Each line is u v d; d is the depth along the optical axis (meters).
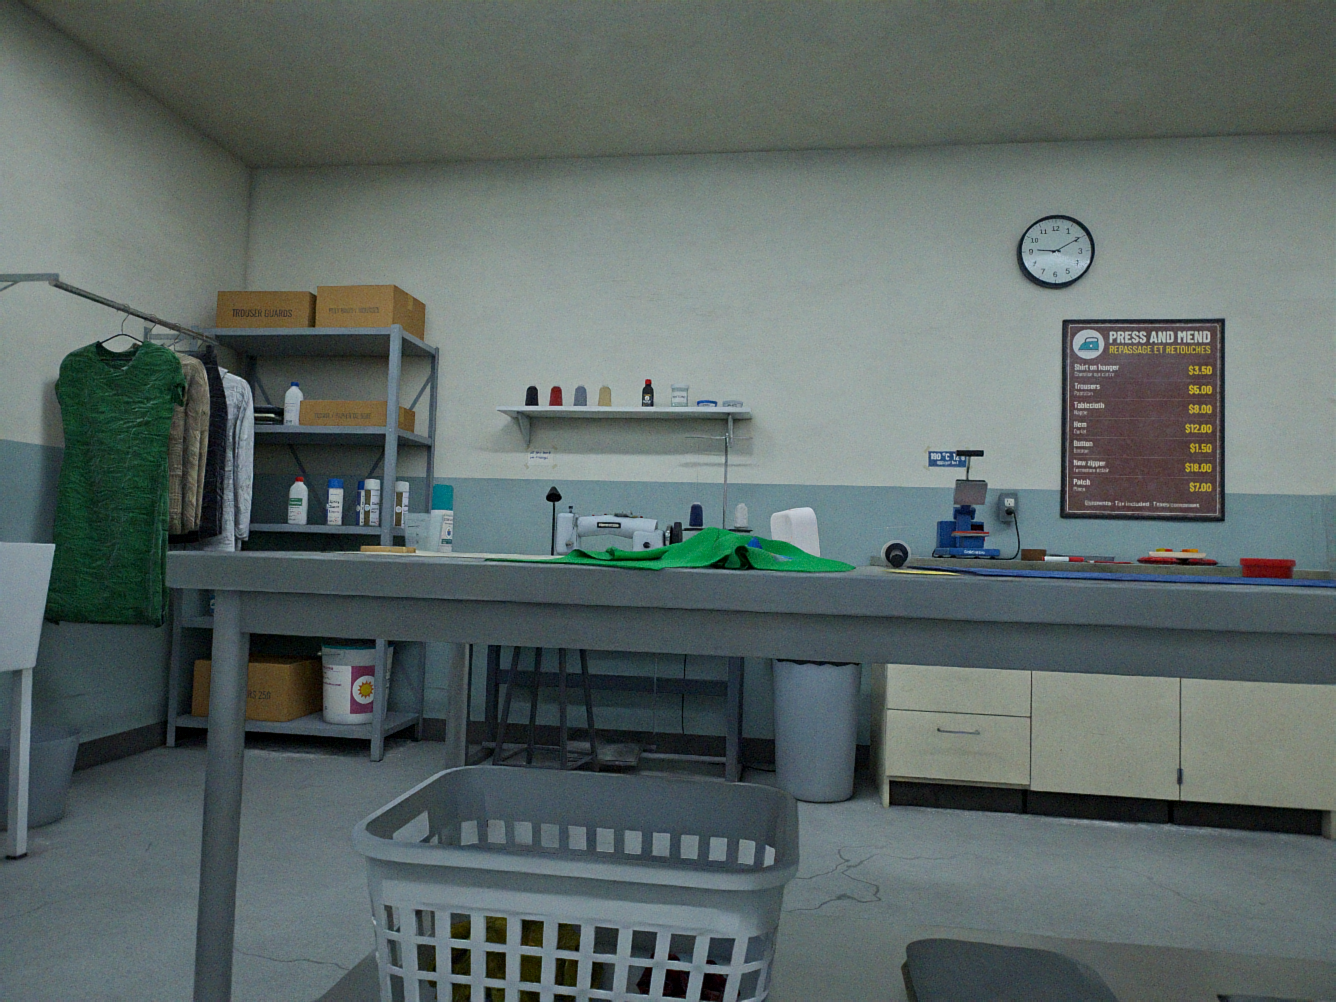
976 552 3.190
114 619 2.978
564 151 3.918
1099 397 3.601
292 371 4.126
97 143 3.279
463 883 1.100
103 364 3.011
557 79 3.316
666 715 3.793
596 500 3.886
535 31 3.011
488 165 4.040
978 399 3.675
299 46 3.148
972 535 3.229
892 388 3.728
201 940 0.957
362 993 1.253
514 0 2.843
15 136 2.936
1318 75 3.128
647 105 3.489
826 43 3.027
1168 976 1.382
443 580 0.905
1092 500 3.584
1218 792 2.939
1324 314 3.501
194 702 3.728
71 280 3.177
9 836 2.362
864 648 0.880
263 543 4.102
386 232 4.095
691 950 1.397
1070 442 3.608
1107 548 3.572
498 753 2.777
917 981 1.205
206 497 3.209
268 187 4.193
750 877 1.036
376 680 3.544
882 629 0.879
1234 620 0.796
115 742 3.436
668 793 1.448
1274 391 3.513
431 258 4.056
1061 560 3.085
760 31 2.970
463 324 4.017
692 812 1.438
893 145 3.762
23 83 2.961
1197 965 1.424
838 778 3.152
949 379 3.696
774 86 3.317
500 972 1.206
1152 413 3.569
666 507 3.840
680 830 1.436
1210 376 3.545
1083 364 3.617
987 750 3.050
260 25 3.027
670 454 3.849
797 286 3.808
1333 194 3.520
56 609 2.988
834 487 3.741
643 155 3.933
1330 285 3.504
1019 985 1.188
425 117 3.645
